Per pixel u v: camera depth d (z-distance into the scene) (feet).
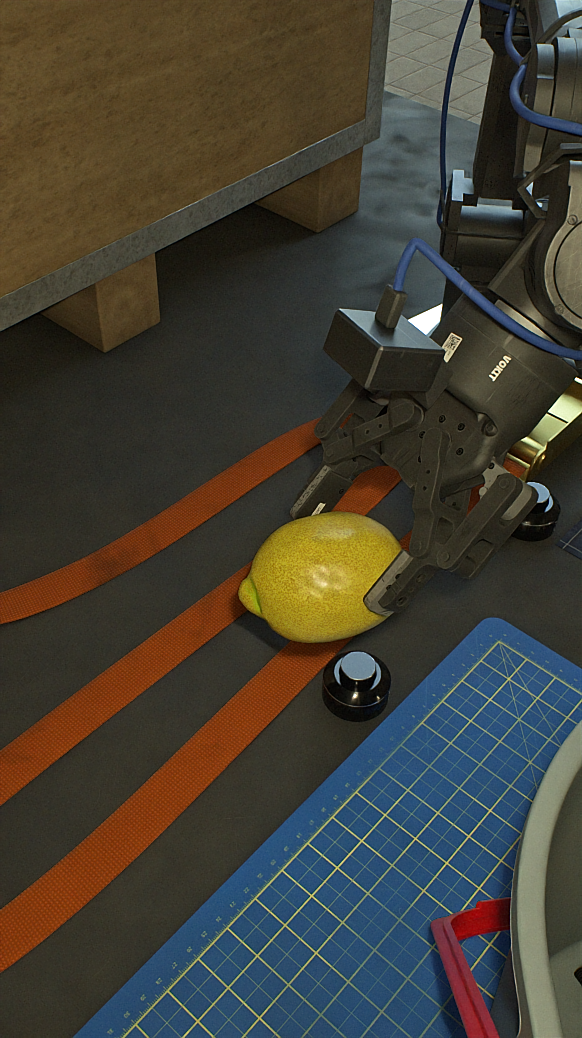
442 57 10.050
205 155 3.292
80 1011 1.939
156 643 2.560
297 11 3.286
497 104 2.713
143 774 2.302
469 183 3.025
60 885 2.109
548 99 1.565
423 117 4.812
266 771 2.314
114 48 2.810
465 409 1.743
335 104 3.672
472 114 9.121
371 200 4.225
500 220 3.081
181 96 3.086
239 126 3.346
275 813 2.241
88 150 2.917
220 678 2.494
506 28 2.078
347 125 3.788
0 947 2.016
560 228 1.441
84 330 3.431
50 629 2.589
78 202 2.985
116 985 1.974
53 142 2.810
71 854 2.158
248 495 2.955
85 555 2.773
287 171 3.648
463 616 2.652
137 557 2.766
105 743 2.357
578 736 1.376
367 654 2.407
